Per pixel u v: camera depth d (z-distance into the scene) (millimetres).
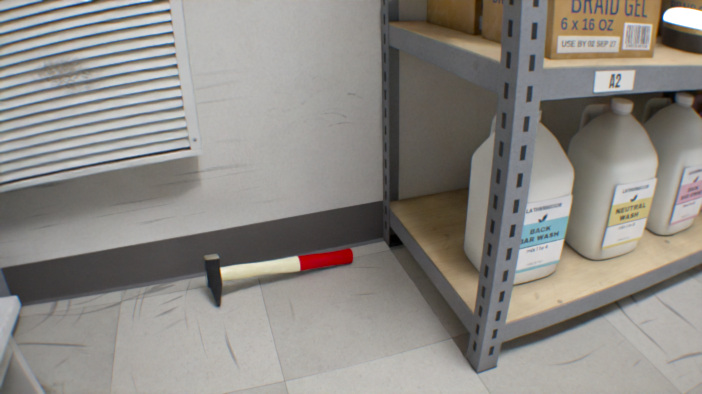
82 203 880
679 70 610
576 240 870
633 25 595
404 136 1037
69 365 771
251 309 924
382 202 1091
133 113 782
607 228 804
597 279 800
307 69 908
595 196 802
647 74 593
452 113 1047
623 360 744
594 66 561
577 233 864
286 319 897
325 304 934
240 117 910
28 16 672
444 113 1041
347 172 1034
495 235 639
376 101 981
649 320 824
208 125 897
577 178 843
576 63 564
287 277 1015
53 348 807
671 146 832
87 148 783
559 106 1130
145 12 715
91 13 691
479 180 785
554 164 718
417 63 970
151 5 717
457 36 734
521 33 504
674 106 851
